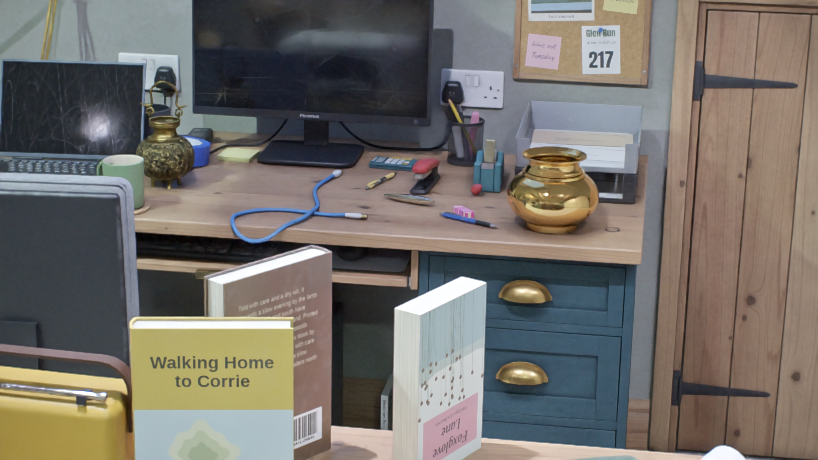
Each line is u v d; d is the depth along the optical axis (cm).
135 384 161.0
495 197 349.6
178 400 161.7
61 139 365.4
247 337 160.1
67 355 168.7
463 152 375.9
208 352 160.4
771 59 374.3
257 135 395.7
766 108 377.6
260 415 162.6
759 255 387.8
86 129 365.2
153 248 340.9
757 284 389.9
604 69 380.0
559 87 383.8
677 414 402.4
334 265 335.6
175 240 344.0
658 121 382.6
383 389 411.0
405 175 364.6
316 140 381.6
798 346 392.8
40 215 300.8
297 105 373.3
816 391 395.4
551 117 377.9
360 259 339.5
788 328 391.9
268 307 177.3
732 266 389.6
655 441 403.9
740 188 383.9
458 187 356.3
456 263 327.9
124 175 331.0
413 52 366.3
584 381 331.7
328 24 367.7
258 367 161.1
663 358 397.4
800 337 392.1
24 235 302.5
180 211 336.1
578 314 327.1
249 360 160.8
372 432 194.1
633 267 322.6
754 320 392.6
